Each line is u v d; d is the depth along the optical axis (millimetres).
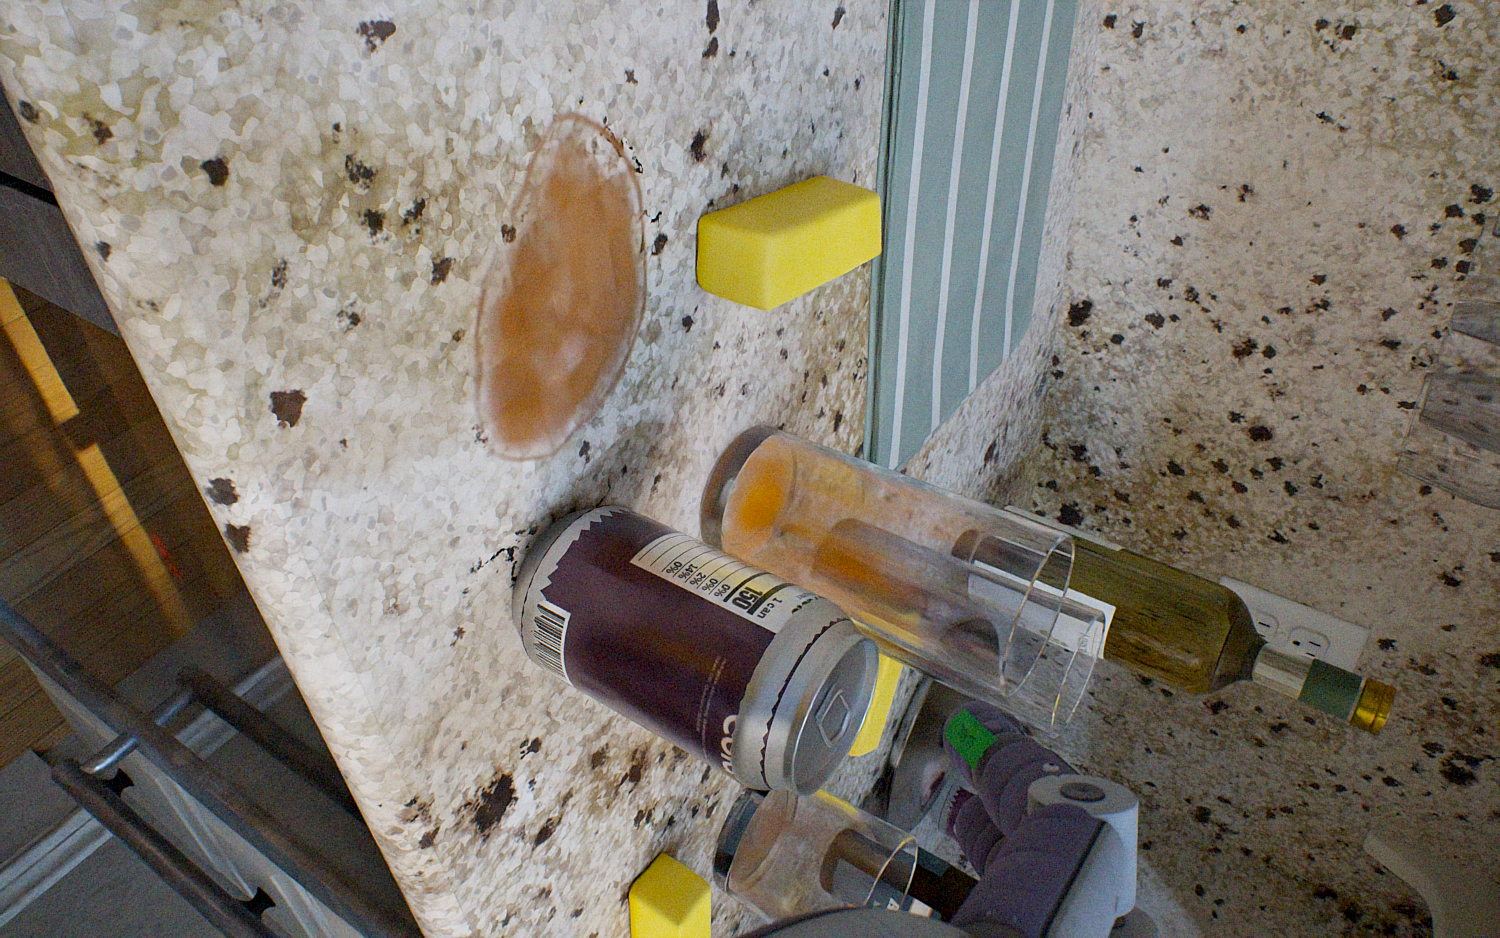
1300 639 881
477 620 380
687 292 420
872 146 507
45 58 216
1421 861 931
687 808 574
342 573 321
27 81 219
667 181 388
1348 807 961
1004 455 853
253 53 248
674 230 401
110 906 1109
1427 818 917
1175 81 705
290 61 256
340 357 296
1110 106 739
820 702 346
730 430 483
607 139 355
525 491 378
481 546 369
